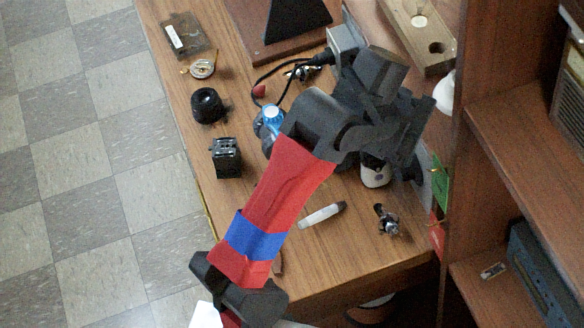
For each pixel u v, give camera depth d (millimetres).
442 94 1396
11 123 2783
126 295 2372
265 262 1027
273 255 1035
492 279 1397
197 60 1778
